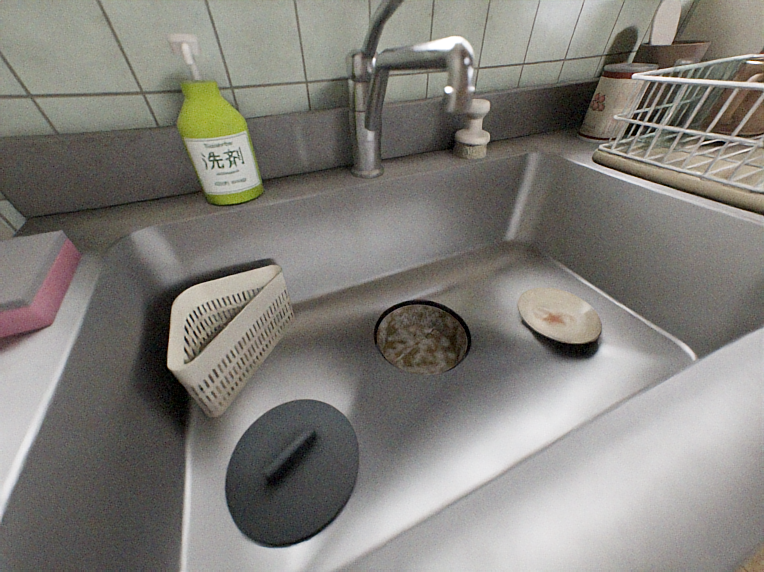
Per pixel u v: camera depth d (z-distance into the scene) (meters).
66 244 0.307
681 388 0.204
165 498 0.287
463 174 0.529
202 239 0.410
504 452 0.343
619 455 0.173
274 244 0.457
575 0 0.531
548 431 0.360
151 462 0.284
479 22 0.485
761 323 0.367
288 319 0.479
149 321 0.370
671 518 0.153
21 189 0.370
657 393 0.201
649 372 0.418
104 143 0.373
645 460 0.171
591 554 0.142
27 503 0.175
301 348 0.456
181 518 0.299
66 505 0.195
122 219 0.387
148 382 0.323
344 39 0.425
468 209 0.578
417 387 0.405
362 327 0.485
